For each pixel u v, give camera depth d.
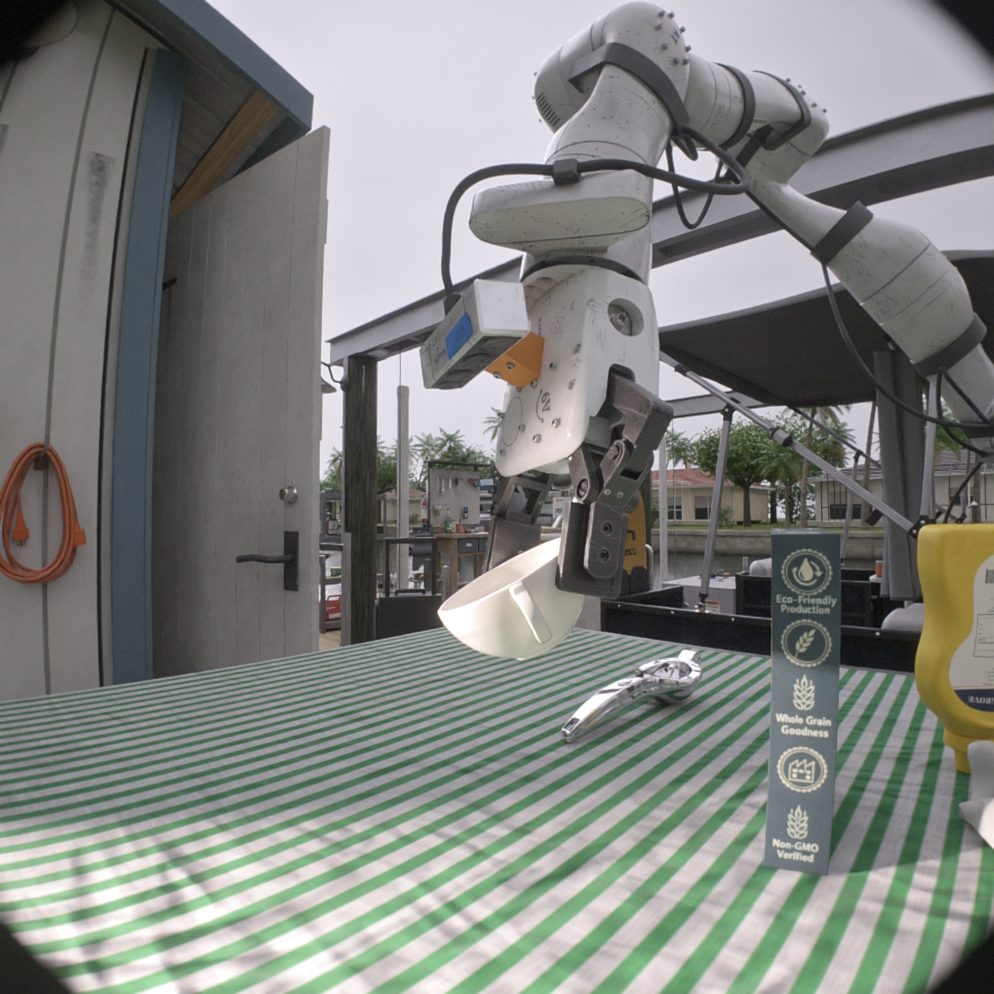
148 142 1.273
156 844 0.316
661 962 0.231
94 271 1.212
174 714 0.548
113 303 1.243
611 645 0.872
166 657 1.517
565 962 0.234
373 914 0.267
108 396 1.237
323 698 0.617
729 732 0.509
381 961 0.234
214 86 1.433
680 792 0.397
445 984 0.221
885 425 2.262
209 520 1.409
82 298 1.195
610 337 0.270
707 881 0.290
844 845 0.313
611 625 2.817
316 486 1.211
